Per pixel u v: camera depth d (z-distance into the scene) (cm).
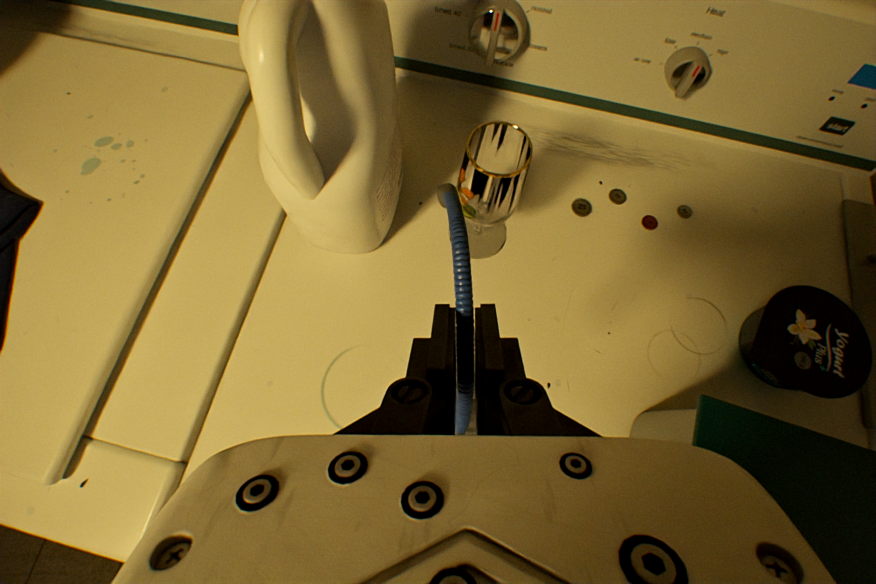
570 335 42.9
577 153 50.5
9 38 50.7
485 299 43.9
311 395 40.0
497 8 41.7
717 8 40.1
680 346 43.0
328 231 38.7
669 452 6.9
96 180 44.5
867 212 48.4
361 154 32.5
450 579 5.1
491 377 11.2
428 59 50.8
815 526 27.2
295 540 5.7
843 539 27.0
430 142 50.2
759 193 49.7
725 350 43.0
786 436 29.1
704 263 46.3
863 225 47.7
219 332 41.6
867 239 47.1
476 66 50.3
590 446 7.1
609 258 46.0
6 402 36.6
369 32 27.5
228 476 6.8
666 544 5.5
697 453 6.9
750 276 45.9
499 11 41.6
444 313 13.8
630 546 5.5
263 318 42.3
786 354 36.9
